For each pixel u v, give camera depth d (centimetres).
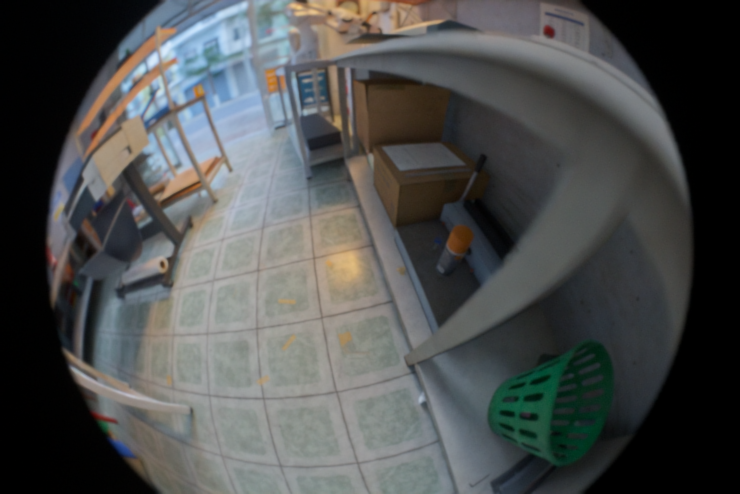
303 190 126.4
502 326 53.3
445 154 75.1
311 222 107.7
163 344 58.9
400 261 70.0
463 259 60.9
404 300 61.1
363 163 111.1
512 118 55.0
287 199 121.4
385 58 23.7
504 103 9.4
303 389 58.2
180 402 43.0
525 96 7.4
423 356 42.1
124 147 32.4
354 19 77.0
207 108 99.5
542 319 52.4
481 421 36.0
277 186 131.6
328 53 159.8
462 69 11.3
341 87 80.0
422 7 57.2
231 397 52.1
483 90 10.6
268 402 53.6
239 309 76.5
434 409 40.6
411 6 62.7
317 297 81.2
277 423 48.7
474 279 56.3
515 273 13.1
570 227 7.5
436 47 10.0
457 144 97.4
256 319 74.2
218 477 23.1
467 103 76.1
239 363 61.7
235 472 28.8
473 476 24.0
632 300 18.5
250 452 38.1
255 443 41.4
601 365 17.8
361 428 49.9
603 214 5.0
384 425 50.5
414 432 48.1
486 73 9.3
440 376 46.3
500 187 76.3
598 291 33.7
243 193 130.1
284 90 164.5
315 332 72.1
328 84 176.5
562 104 5.2
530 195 60.4
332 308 78.3
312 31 66.1
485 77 9.7
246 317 74.4
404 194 64.4
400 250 69.5
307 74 160.4
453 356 49.5
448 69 12.9
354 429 49.6
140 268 66.4
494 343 50.3
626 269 22.1
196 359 59.0
